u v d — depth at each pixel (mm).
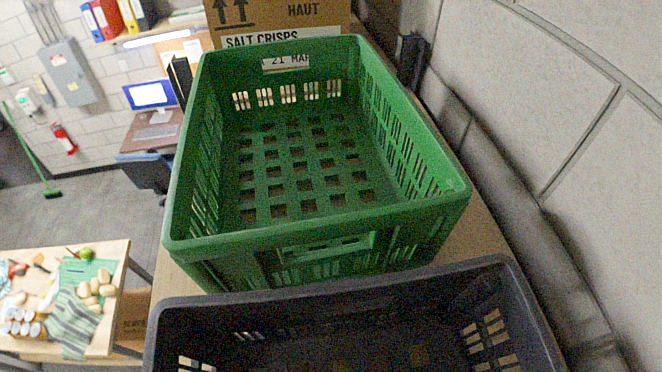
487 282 225
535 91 337
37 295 1279
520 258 408
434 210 266
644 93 197
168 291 371
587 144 276
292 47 507
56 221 2677
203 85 437
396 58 792
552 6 277
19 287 1302
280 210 462
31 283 1328
